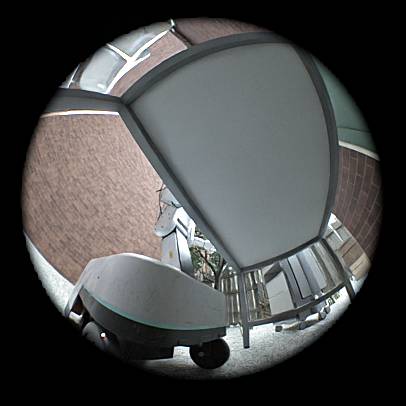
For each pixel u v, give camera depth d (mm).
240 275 813
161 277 190
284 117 295
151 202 3595
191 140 381
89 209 1631
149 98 292
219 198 503
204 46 151
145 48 215
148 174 4016
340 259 1211
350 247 851
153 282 173
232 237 640
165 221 587
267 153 382
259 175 433
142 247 2526
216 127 351
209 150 397
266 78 222
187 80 259
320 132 284
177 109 320
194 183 472
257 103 287
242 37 106
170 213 638
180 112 326
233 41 126
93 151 2010
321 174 386
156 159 382
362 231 268
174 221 585
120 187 2630
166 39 901
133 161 3464
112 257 226
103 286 135
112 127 2828
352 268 468
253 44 133
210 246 956
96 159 2076
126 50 190
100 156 2215
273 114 298
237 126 342
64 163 1195
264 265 771
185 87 275
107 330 64
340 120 259
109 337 51
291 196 471
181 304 174
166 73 230
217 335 183
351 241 886
